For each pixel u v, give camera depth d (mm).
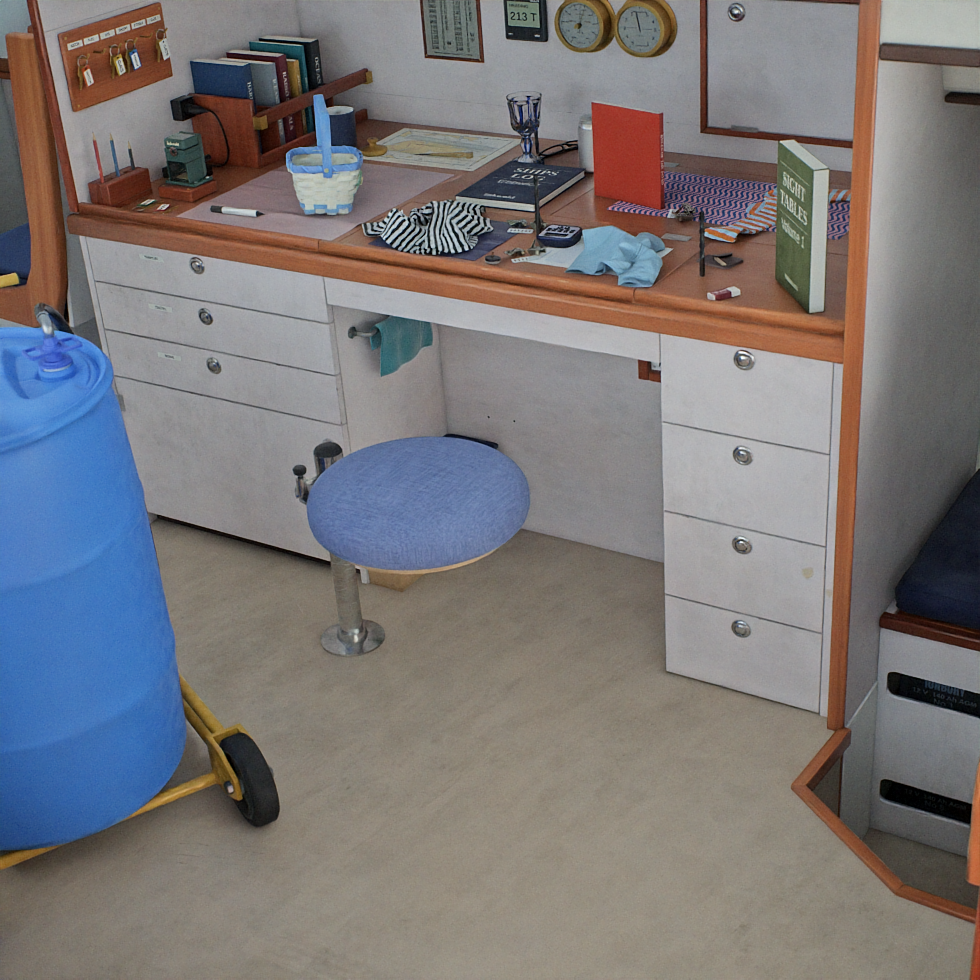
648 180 3359
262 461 3663
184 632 3567
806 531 2981
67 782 2750
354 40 4042
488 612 3565
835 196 3360
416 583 3691
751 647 3177
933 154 2834
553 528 3830
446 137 3934
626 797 2984
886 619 3161
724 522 3069
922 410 3127
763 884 2761
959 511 3370
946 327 3151
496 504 2807
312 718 3258
